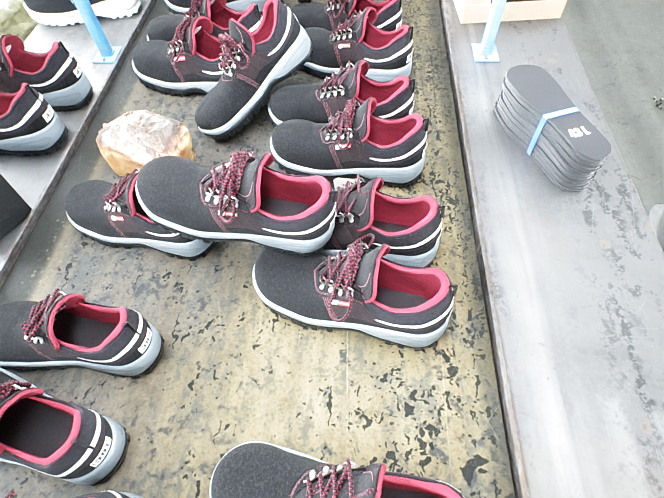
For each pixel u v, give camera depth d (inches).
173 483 22.44
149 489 22.34
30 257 30.82
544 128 31.67
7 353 24.69
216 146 36.35
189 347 26.52
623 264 28.38
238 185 21.83
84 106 40.06
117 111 39.46
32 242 31.56
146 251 30.67
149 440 23.65
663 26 94.04
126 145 31.72
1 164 36.23
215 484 20.01
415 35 44.11
